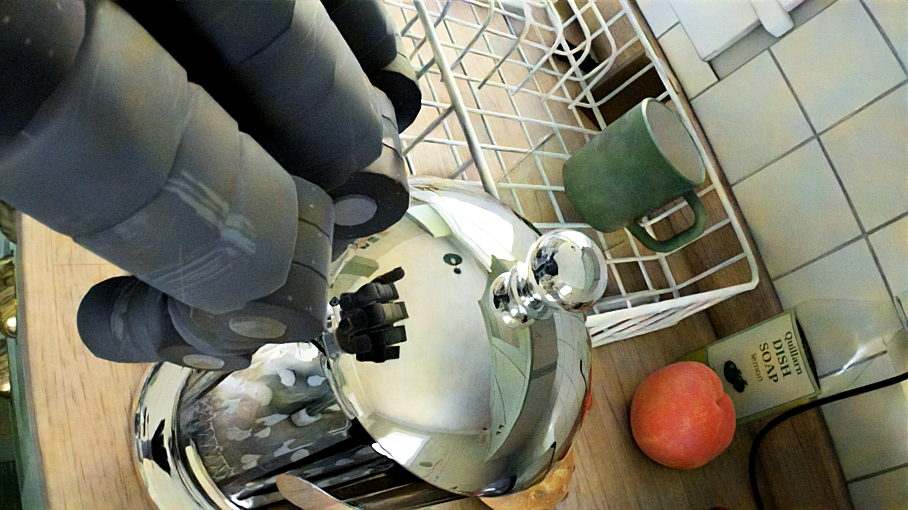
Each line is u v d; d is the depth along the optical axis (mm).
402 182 76
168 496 248
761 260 626
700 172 496
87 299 77
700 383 445
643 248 620
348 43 80
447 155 486
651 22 713
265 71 56
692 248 664
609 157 484
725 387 508
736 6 621
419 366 150
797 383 461
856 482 535
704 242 654
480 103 547
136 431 255
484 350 155
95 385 256
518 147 554
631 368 519
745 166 633
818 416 562
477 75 565
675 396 441
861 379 538
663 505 470
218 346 68
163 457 253
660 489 476
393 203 79
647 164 464
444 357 152
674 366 466
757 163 622
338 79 63
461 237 168
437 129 493
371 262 159
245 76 55
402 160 80
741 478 562
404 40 518
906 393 500
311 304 59
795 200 592
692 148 511
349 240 87
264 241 52
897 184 514
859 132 540
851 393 463
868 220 536
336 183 72
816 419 558
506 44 626
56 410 240
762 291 604
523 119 535
